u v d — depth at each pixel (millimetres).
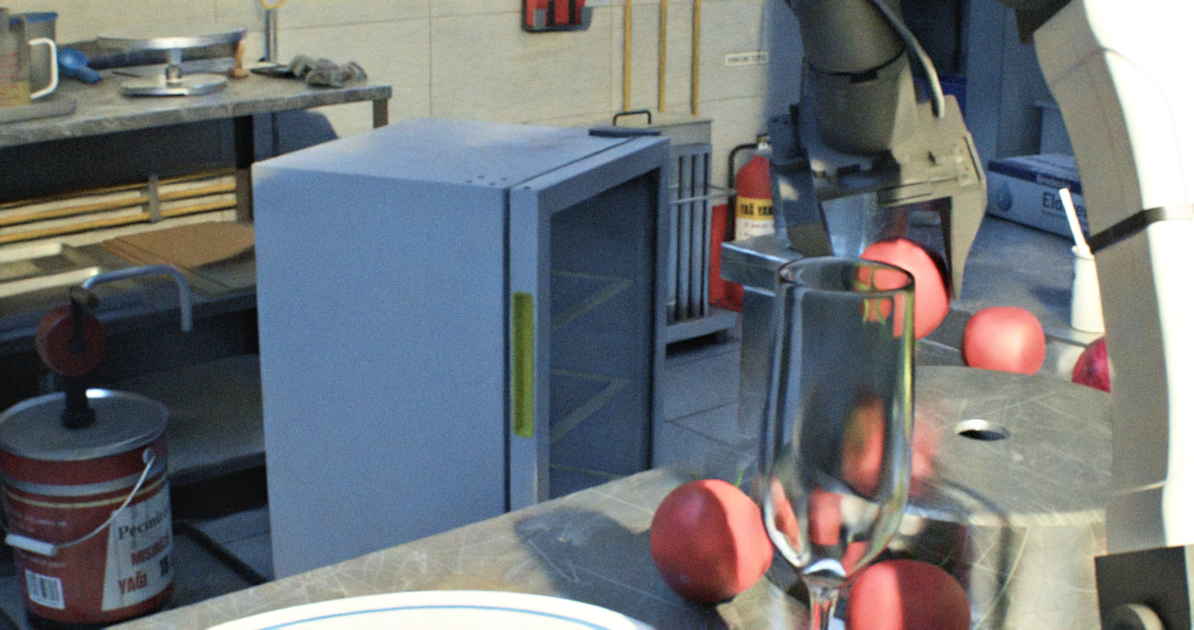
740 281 1615
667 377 3971
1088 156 535
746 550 751
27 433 2414
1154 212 496
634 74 4349
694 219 4174
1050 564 720
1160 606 481
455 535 861
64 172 3347
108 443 2386
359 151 2274
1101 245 530
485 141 2359
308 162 2189
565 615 725
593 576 813
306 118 3718
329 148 2298
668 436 3559
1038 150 5710
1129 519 501
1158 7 510
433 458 2174
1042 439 818
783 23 4682
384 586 797
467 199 2045
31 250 3192
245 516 3082
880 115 839
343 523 2271
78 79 3176
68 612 2419
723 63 4556
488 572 816
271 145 3673
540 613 728
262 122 3643
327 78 2979
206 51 3479
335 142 2349
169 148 3502
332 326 2187
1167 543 477
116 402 2574
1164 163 499
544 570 819
